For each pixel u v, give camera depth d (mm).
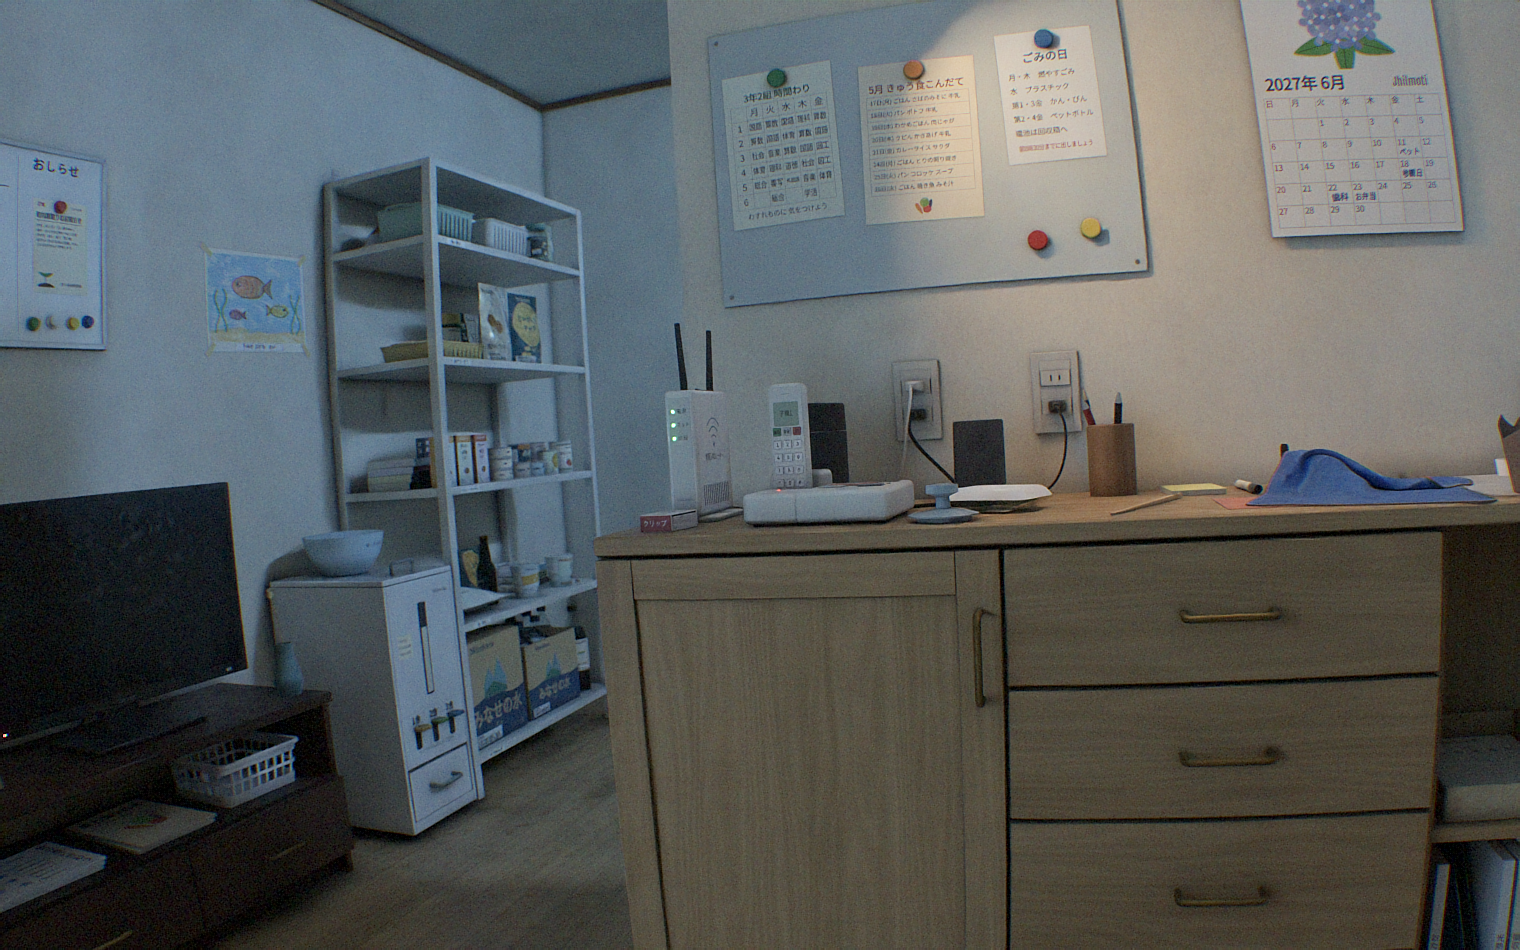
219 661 2235
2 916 1482
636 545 1336
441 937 2047
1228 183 1473
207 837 1943
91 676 1868
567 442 3670
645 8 3345
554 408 4368
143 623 2018
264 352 2720
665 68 3975
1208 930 1149
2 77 1842
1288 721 1105
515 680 3261
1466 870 1212
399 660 2605
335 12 2961
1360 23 1368
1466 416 1386
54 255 2006
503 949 1994
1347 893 1092
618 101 4180
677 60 1729
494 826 2724
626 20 3437
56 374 2031
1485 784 1071
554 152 4289
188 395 2440
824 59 1644
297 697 2311
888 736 1261
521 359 3461
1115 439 1454
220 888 1948
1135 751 1164
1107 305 1550
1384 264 1408
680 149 1741
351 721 2632
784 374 1718
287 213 2802
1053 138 1543
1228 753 1129
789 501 1326
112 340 2193
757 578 1289
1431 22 1332
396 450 3313
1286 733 1107
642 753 1360
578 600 4422
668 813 1363
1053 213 1556
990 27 1556
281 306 2786
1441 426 1401
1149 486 1553
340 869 2401
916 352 1648
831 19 1634
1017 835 1215
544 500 4257
